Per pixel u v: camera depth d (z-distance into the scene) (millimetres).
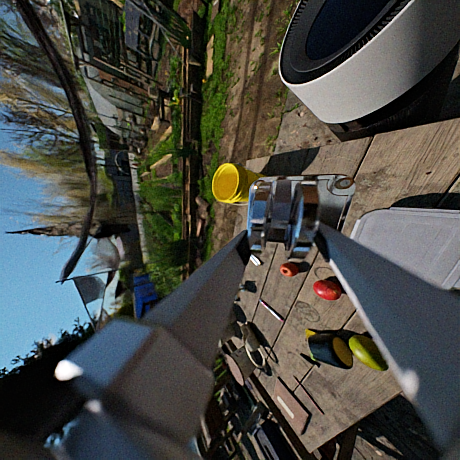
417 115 362
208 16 1877
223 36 1703
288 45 280
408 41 197
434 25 190
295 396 592
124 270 18681
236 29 1568
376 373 367
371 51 200
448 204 254
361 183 344
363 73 230
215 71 1938
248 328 755
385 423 952
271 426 977
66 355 10724
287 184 99
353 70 224
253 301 741
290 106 1193
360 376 397
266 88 1360
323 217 138
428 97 316
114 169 12426
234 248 70
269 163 557
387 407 933
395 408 902
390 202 310
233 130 1825
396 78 247
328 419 489
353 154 349
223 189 577
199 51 2088
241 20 1498
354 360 404
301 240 58
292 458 864
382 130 407
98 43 4255
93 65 4489
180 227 4044
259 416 1019
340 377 440
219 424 2434
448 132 245
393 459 942
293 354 575
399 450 912
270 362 695
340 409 452
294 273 477
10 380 9272
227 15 1605
